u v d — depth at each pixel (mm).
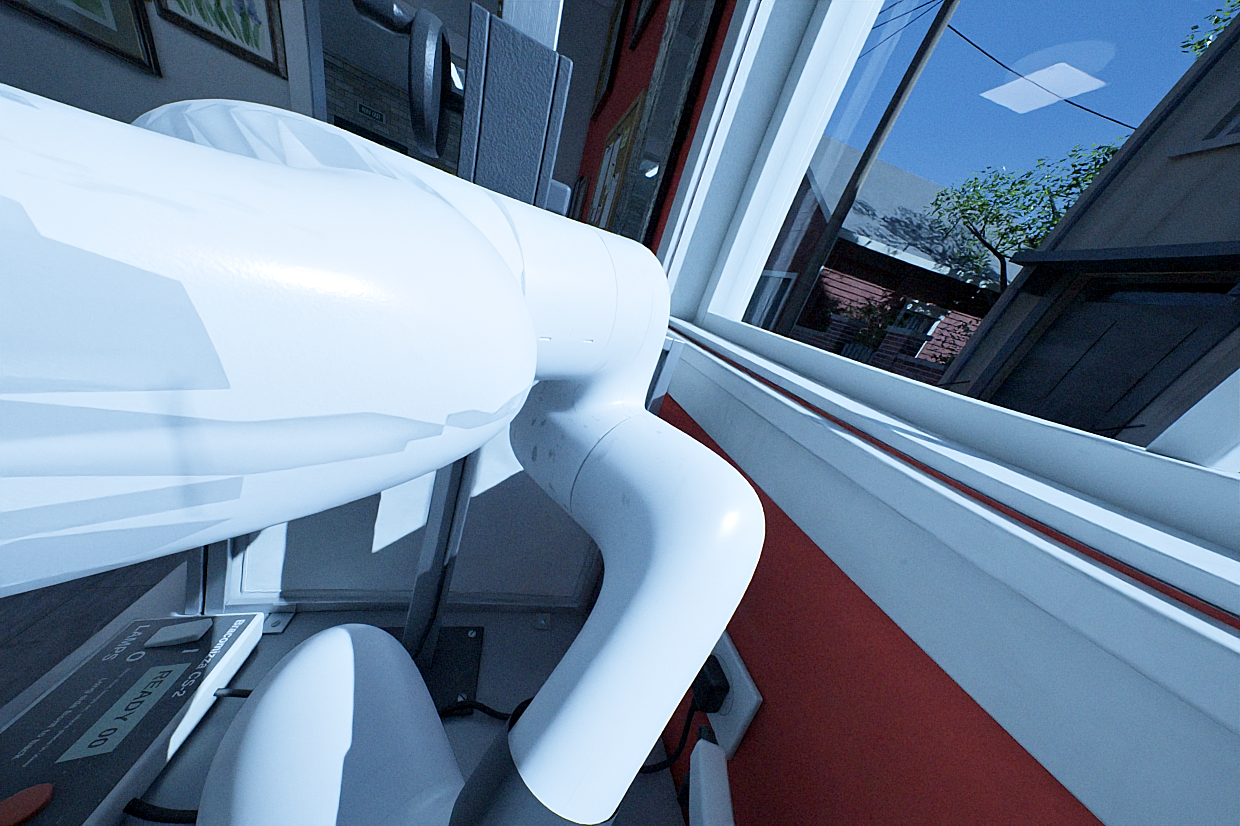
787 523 388
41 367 55
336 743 189
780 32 699
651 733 163
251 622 459
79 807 339
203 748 406
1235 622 188
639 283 192
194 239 59
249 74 2396
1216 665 171
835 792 312
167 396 62
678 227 785
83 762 357
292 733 193
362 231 76
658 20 1345
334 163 92
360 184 85
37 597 1264
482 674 512
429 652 475
